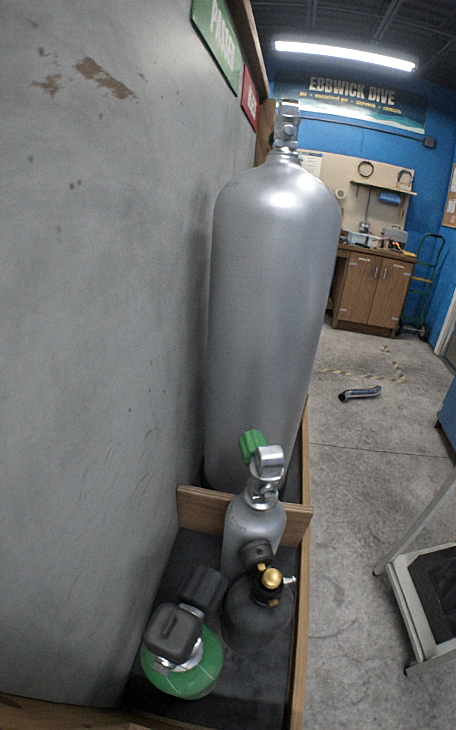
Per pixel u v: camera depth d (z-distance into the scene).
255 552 0.315
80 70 0.123
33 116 0.108
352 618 0.861
